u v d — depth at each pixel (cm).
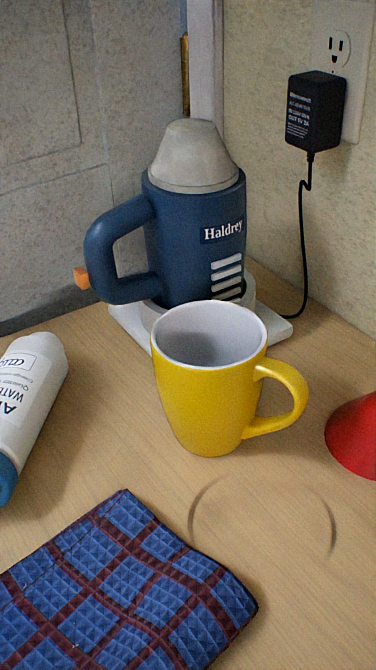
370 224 57.6
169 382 44.6
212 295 57.0
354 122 54.1
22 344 53.5
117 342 63.0
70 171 71.1
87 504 46.7
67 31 63.3
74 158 70.7
